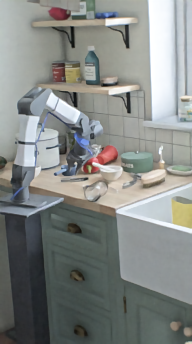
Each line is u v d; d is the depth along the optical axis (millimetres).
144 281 2306
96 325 2648
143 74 2948
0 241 3200
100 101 3184
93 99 3222
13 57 3093
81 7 2966
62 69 3170
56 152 2991
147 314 2404
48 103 2435
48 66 3253
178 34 2983
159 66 2945
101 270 2554
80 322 2721
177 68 3030
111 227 2442
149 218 2249
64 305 2780
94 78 3024
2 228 3197
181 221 2380
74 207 2581
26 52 3143
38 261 2505
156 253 2228
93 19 2977
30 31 3142
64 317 2800
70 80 3110
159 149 2708
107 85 2921
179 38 2984
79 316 2724
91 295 2628
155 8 2869
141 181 2571
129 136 3087
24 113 2427
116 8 2984
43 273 2541
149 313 2398
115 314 2534
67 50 3296
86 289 2650
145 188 2583
